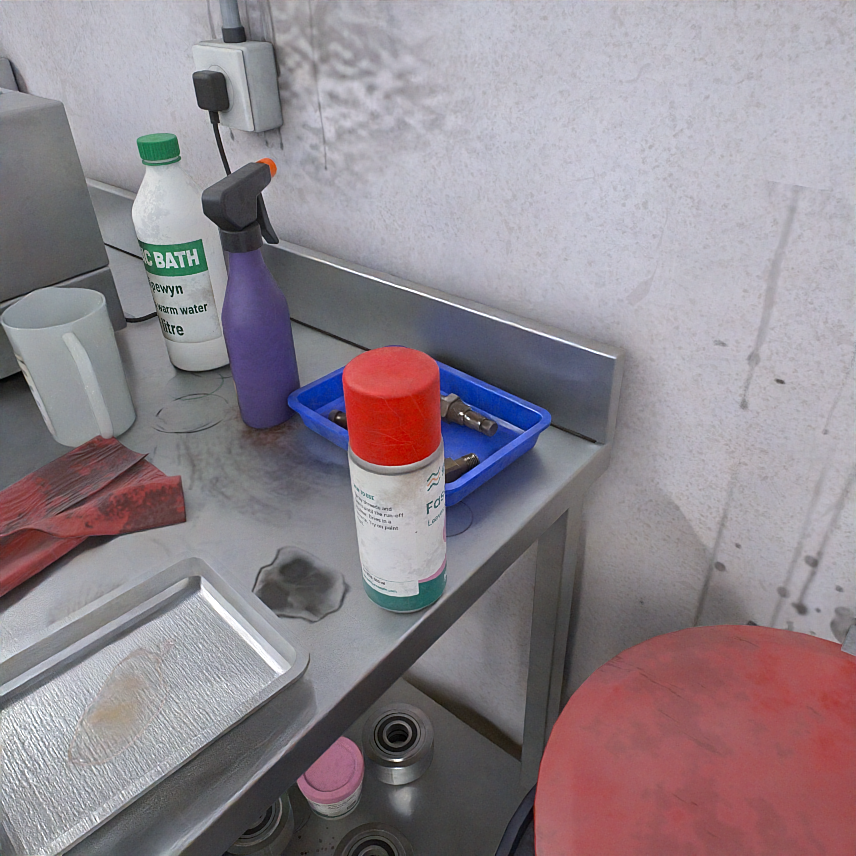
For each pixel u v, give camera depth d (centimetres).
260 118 84.3
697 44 54.6
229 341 71.2
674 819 42.4
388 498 49.1
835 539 65.7
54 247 82.8
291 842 104.3
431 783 110.9
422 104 73.1
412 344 84.4
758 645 52.6
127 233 116.2
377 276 83.8
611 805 43.4
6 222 78.0
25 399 82.9
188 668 51.8
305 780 104.0
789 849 40.7
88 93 112.3
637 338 69.5
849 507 63.5
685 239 62.0
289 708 49.4
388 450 47.0
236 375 73.4
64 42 110.1
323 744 50.3
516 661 107.7
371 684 52.6
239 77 81.1
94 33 104.0
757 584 73.5
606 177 64.0
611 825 42.4
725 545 73.9
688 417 69.8
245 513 65.9
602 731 47.4
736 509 71.0
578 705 49.6
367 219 85.6
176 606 56.6
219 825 44.1
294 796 109.8
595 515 83.7
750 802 42.9
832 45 49.3
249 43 81.8
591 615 92.1
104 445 73.4
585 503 83.8
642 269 65.8
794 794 43.2
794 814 42.2
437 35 68.4
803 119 52.4
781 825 41.7
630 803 43.4
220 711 48.9
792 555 69.4
